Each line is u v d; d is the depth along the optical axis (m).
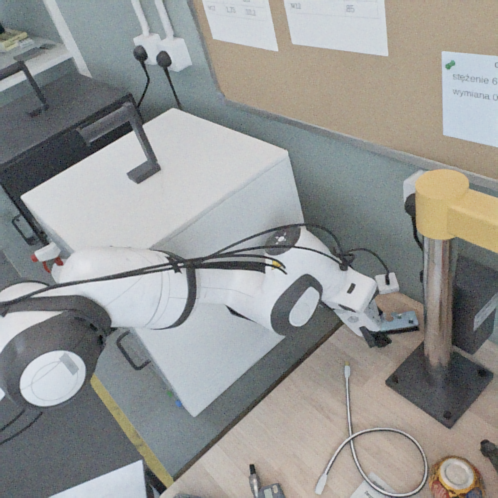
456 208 0.591
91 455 1.977
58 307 0.561
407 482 0.802
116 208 0.921
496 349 0.938
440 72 0.680
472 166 0.735
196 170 0.953
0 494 1.946
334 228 1.167
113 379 1.214
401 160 0.836
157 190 0.933
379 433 0.873
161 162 1.012
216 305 0.973
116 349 1.286
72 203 0.976
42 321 0.542
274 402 0.969
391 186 0.920
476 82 0.647
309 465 0.861
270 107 1.045
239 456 0.905
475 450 0.813
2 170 1.219
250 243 0.964
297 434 0.909
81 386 0.554
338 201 1.085
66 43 1.738
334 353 1.020
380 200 0.970
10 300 0.577
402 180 0.887
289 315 0.779
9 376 0.510
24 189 1.272
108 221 0.895
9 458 2.061
